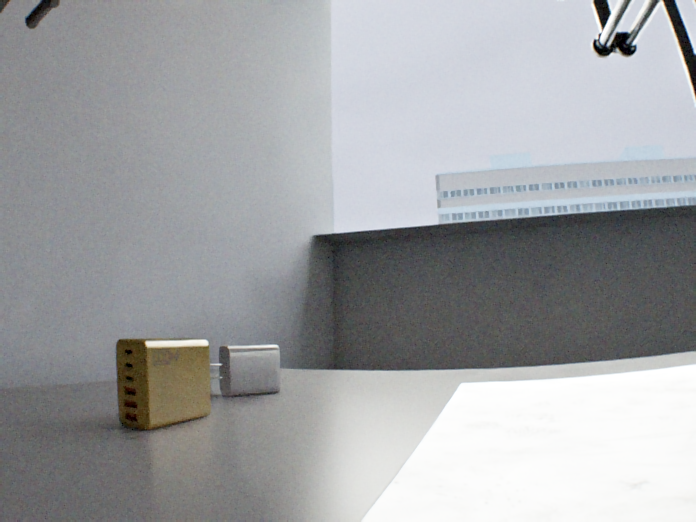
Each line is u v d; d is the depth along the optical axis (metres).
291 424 0.310
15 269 0.453
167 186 0.740
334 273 1.423
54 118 0.514
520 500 0.122
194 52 0.815
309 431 0.289
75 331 0.535
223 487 0.176
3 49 0.422
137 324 0.650
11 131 0.448
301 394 0.452
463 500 0.128
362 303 1.379
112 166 0.620
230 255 0.911
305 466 0.212
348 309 1.391
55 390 0.374
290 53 1.231
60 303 0.516
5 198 0.442
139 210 0.674
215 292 0.853
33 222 0.483
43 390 0.365
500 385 0.370
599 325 1.136
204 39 0.846
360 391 0.469
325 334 1.333
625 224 1.147
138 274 0.663
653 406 0.214
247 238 0.976
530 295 1.216
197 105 0.826
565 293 1.183
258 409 0.366
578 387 0.317
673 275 1.077
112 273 0.611
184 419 0.299
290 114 1.213
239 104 0.971
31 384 0.454
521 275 1.233
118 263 0.624
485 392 0.340
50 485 0.146
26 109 0.468
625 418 0.201
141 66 0.676
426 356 1.291
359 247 1.408
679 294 1.063
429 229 1.251
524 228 1.248
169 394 0.287
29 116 0.473
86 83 0.565
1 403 0.278
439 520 0.114
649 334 1.080
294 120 1.235
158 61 0.717
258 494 0.170
